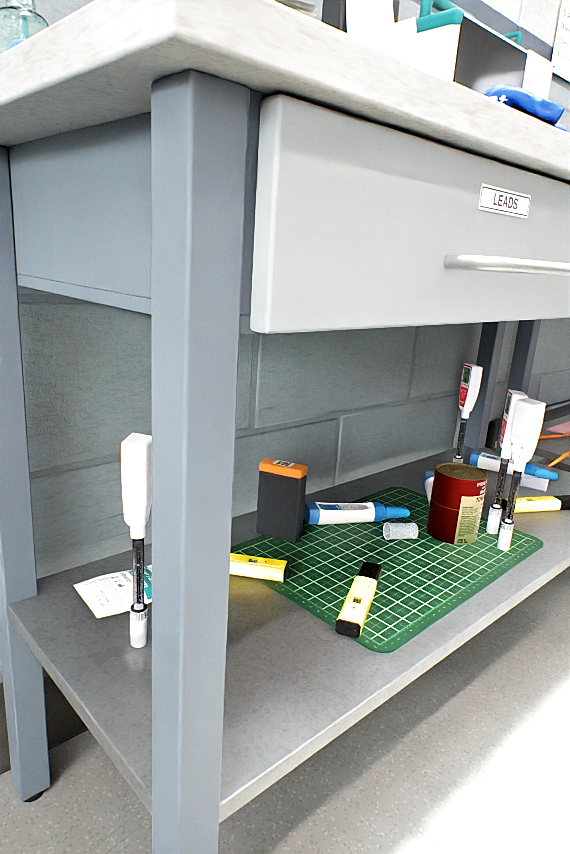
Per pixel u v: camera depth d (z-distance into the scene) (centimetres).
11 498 67.2
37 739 78.1
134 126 40.8
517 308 55.5
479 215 47.1
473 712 102.0
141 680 59.5
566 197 56.5
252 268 35.4
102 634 66.1
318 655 64.9
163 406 35.9
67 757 87.9
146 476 57.4
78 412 77.9
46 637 64.9
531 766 91.7
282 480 87.2
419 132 40.2
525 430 84.7
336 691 59.7
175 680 40.2
